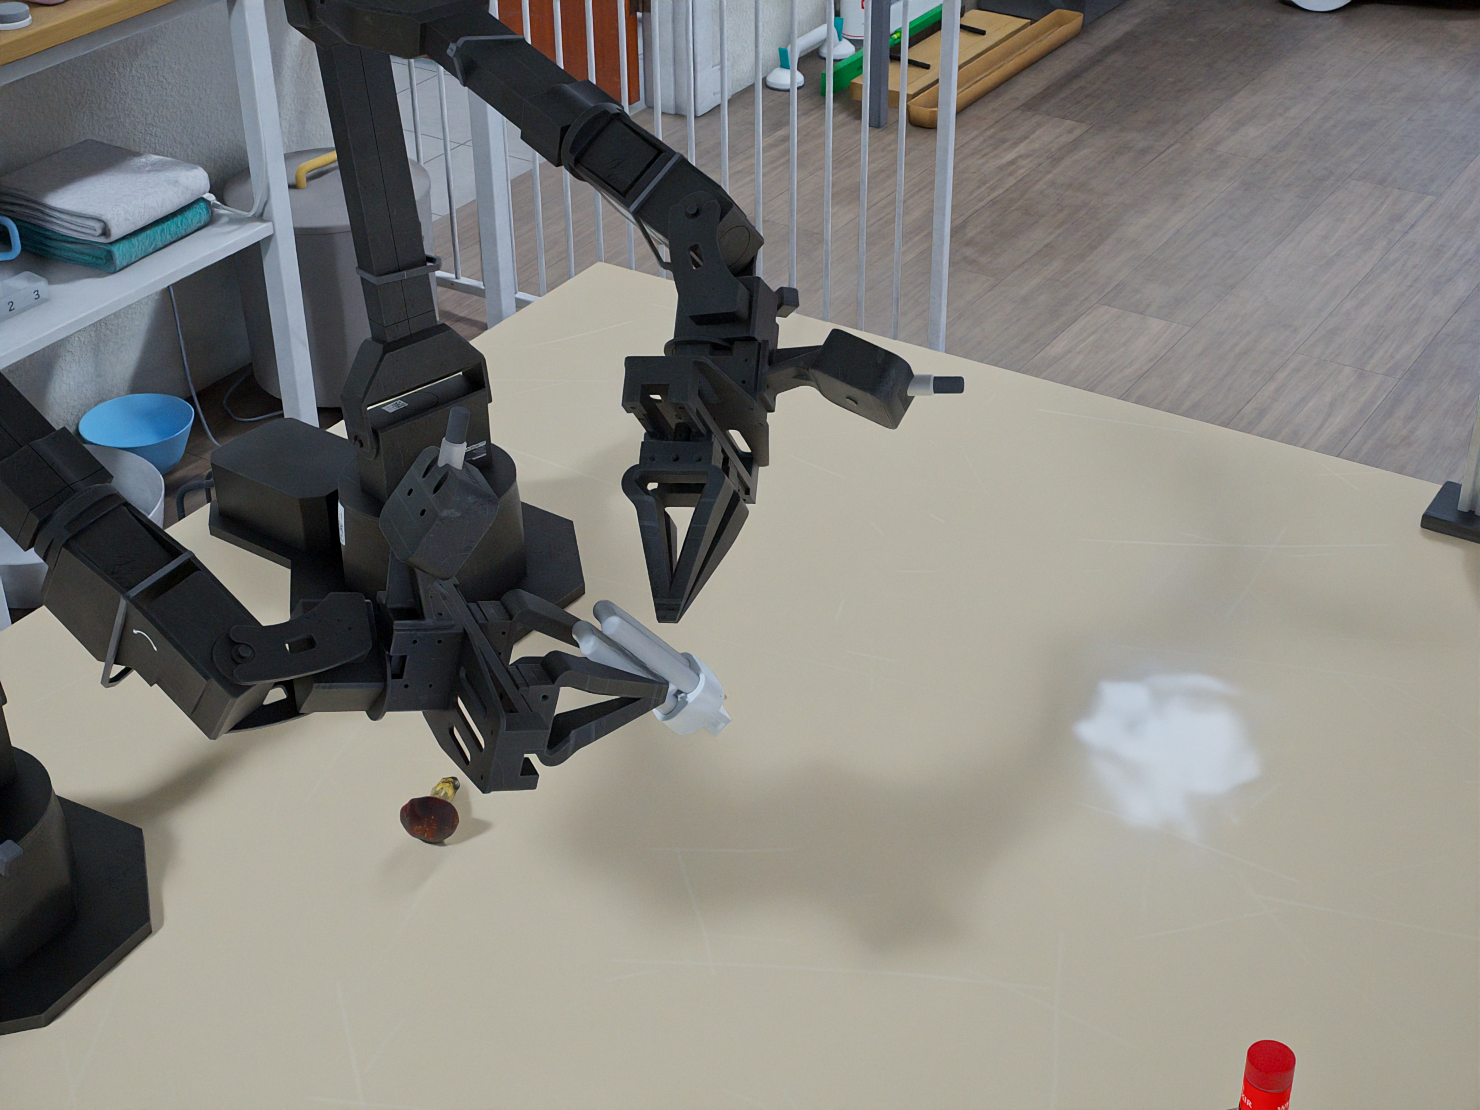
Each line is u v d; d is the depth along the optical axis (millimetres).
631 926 1226
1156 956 1202
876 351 1084
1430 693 1409
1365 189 4163
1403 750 1358
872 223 4044
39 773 1216
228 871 1269
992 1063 1134
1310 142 4369
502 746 967
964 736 1374
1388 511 1603
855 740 1371
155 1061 1140
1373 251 3921
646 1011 1169
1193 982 1184
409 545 965
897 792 1327
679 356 1050
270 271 3081
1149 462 1667
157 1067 1136
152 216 2895
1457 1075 1125
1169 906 1237
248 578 1537
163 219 2936
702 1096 1116
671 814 1310
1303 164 4272
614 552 1563
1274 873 1260
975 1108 1108
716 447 1089
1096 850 1279
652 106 4560
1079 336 3640
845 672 1434
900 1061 1136
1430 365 3541
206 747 1370
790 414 1737
